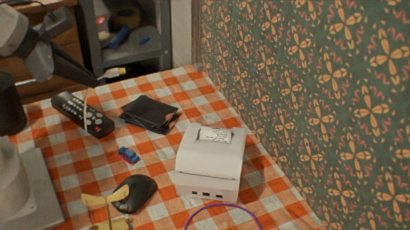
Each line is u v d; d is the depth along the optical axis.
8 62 1.402
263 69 0.816
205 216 0.770
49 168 0.844
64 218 0.755
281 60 0.747
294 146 0.785
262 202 0.797
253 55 0.838
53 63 0.718
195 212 0.770
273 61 0.773
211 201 0.796
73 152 0.879
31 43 0.703
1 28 0.651
